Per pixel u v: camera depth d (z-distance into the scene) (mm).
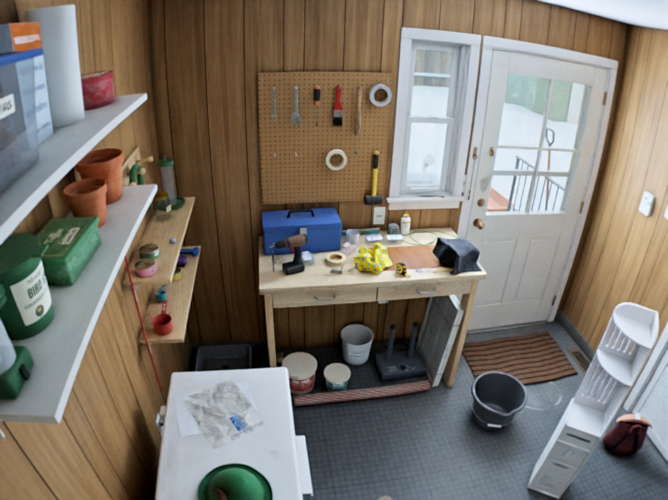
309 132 2381
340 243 2525
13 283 642
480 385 2631
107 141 1490
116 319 1534
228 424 1533
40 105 771
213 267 2718
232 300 2860
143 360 1833
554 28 2272
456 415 2636
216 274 2746
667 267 2247
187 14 1978
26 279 663
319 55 2201
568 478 1966
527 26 2252
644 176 2402
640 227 2479
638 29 2223
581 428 1820
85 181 1092
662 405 2262
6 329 675
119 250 989
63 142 777
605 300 2864
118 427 1400
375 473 2272
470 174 2669
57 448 923
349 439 2475
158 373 2063
